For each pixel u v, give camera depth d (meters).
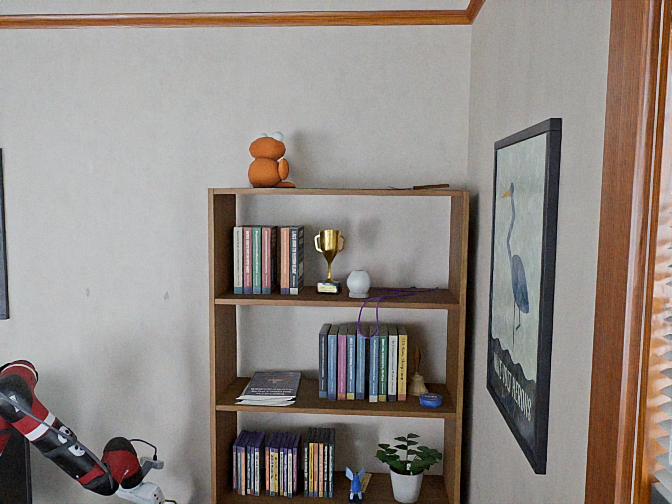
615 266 0.753
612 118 0.771
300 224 2.181
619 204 0.744
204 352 2.254
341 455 2.256
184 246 2.219
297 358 2.231
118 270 2.246
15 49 2.191
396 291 2.064
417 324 2.187
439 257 2.157
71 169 2.221
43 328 2.290
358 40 2.102
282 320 2.221
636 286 0.715
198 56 2.147
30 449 2.343
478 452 1.802
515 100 1.396
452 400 1.971
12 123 2.219
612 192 0.767
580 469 0.921
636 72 0.701
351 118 2.130
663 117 0.673
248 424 2.270
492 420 1.601
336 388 1.995
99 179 2.217
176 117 2.174
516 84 1.389
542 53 1.174
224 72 2.146
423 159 2.127
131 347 2.272
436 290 2.094
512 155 1.341
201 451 2.294
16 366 1.796
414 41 2.089
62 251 2.254
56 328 2.286
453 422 1.938
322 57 2.117
